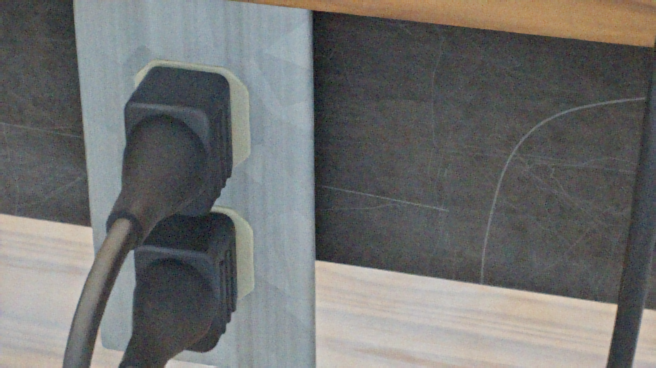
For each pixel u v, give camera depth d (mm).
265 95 419
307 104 417
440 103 430
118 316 464
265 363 457
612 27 365
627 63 411
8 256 1286
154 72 416
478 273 450
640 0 360
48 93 461
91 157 442
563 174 429
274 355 455
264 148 426
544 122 424
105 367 1162
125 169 395
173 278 417
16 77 462
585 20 366
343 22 427
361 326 1202
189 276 418
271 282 444
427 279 1254
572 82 417
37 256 1286
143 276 421
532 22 369
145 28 419
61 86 459
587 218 433
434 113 432
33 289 1247
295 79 414
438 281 1252
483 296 1234
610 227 433
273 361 456
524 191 435
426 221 447
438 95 429
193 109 400
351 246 457
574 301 1228
